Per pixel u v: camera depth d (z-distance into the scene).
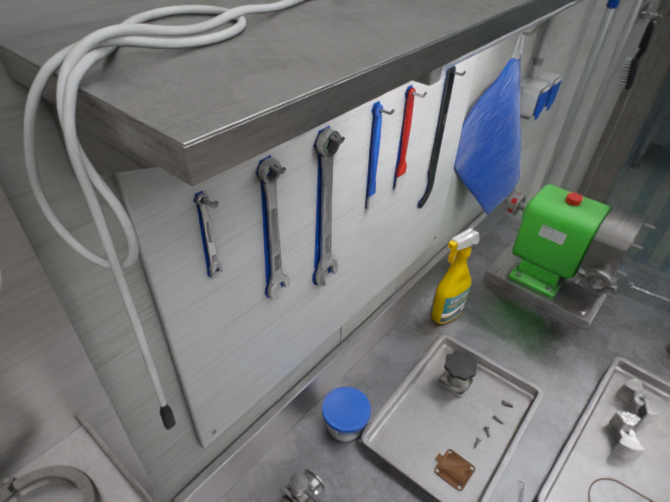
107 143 0.339
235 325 0.694
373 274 0.997
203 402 0.719
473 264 1.409
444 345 1.168
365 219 0.860
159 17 0.391
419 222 1.066
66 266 0.458
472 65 0.919
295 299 0.794
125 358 0.571
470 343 1.182
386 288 1.122
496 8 0.445
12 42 0.335
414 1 0.459
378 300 1.117
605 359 1.157
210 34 0.342
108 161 0.355
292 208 0.675
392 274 1.080
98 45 0.299
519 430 0.976
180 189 0.506
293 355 0.879
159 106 0.263
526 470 0.944
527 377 1.110
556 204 1.190
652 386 1.096
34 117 0.304
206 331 0.648
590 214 1.160
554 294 1.261
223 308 0.654
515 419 1.023
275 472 0.927
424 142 0.906
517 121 1.068
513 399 1.060
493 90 1.003
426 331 1.208
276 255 0.680
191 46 0.334
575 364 1.143
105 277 0.497
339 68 0.316
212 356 0.684
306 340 0.893
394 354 1.150
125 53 0.326
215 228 0.573
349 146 0.716
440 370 1.113
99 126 0.288
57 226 0.361
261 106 0.267
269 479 0.916
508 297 1.308
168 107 0.262
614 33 1.725
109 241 0.331
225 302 0.652
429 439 0.983
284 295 0.762
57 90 0.280
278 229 0.656
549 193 1.227
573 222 1.155
